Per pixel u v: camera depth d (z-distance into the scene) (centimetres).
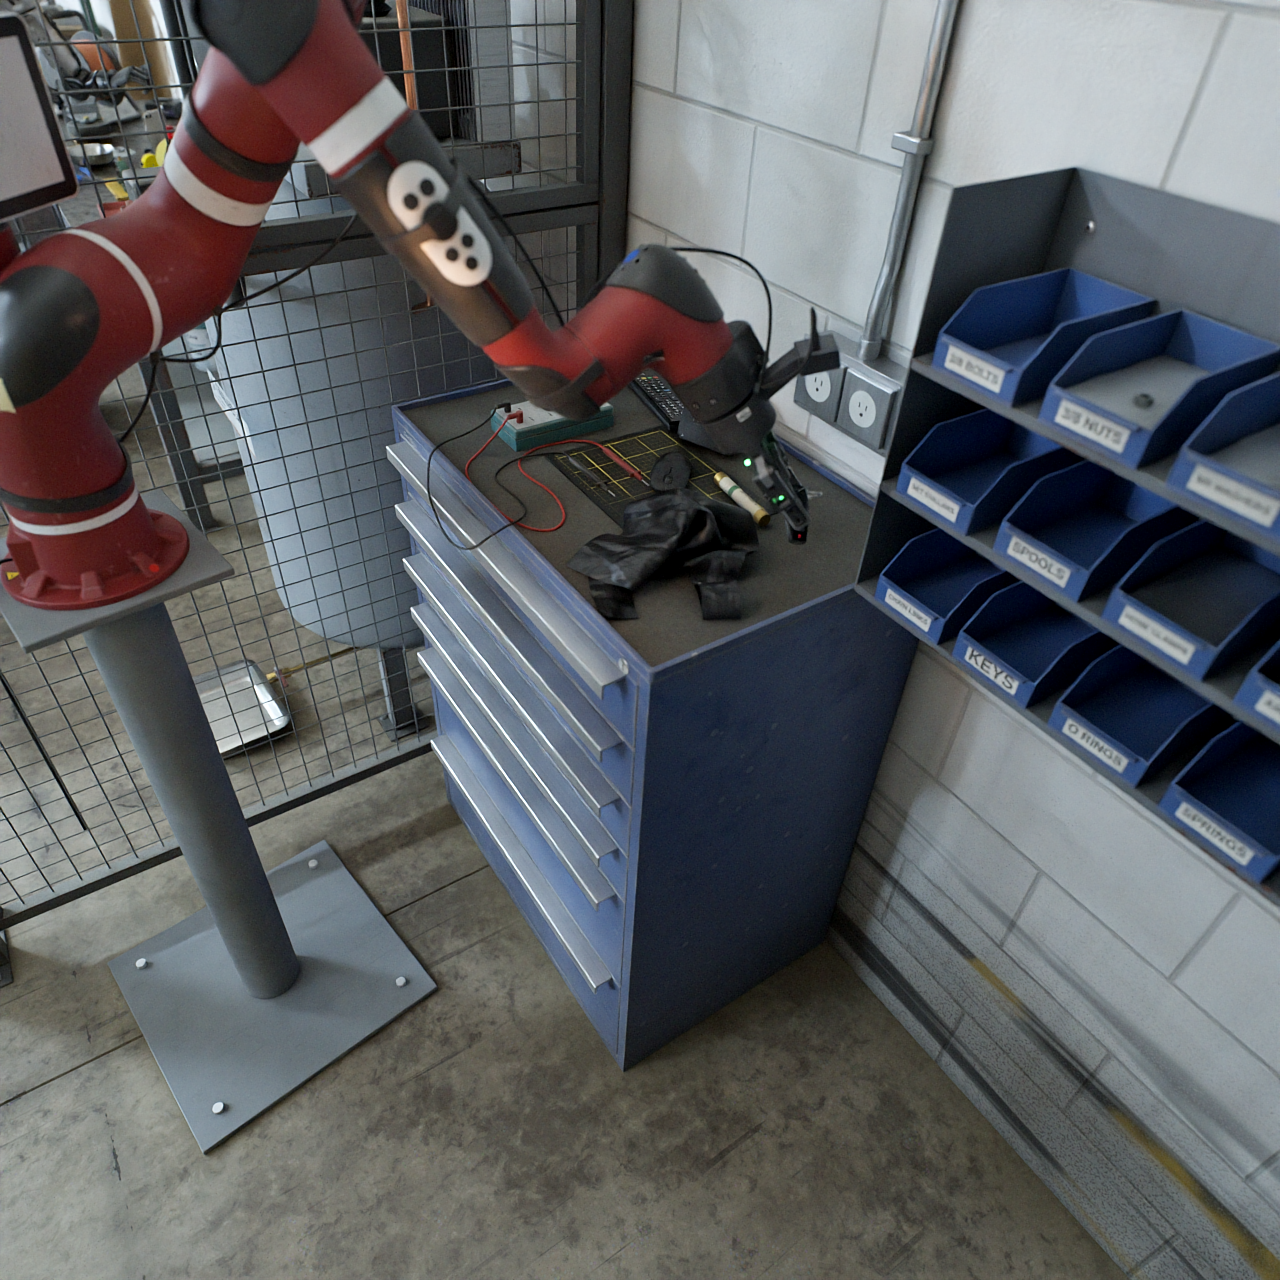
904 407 101.5
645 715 108.9
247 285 160.9
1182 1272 136.5
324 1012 173.9
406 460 145.8
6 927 175.4
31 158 91.4
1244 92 80.9
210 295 103.1
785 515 105.4
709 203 144.4
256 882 156.9
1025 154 99.3
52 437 95.9
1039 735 124.8
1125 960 125.5
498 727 149.2
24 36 88.0
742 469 141.9
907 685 143.7
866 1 109.2
